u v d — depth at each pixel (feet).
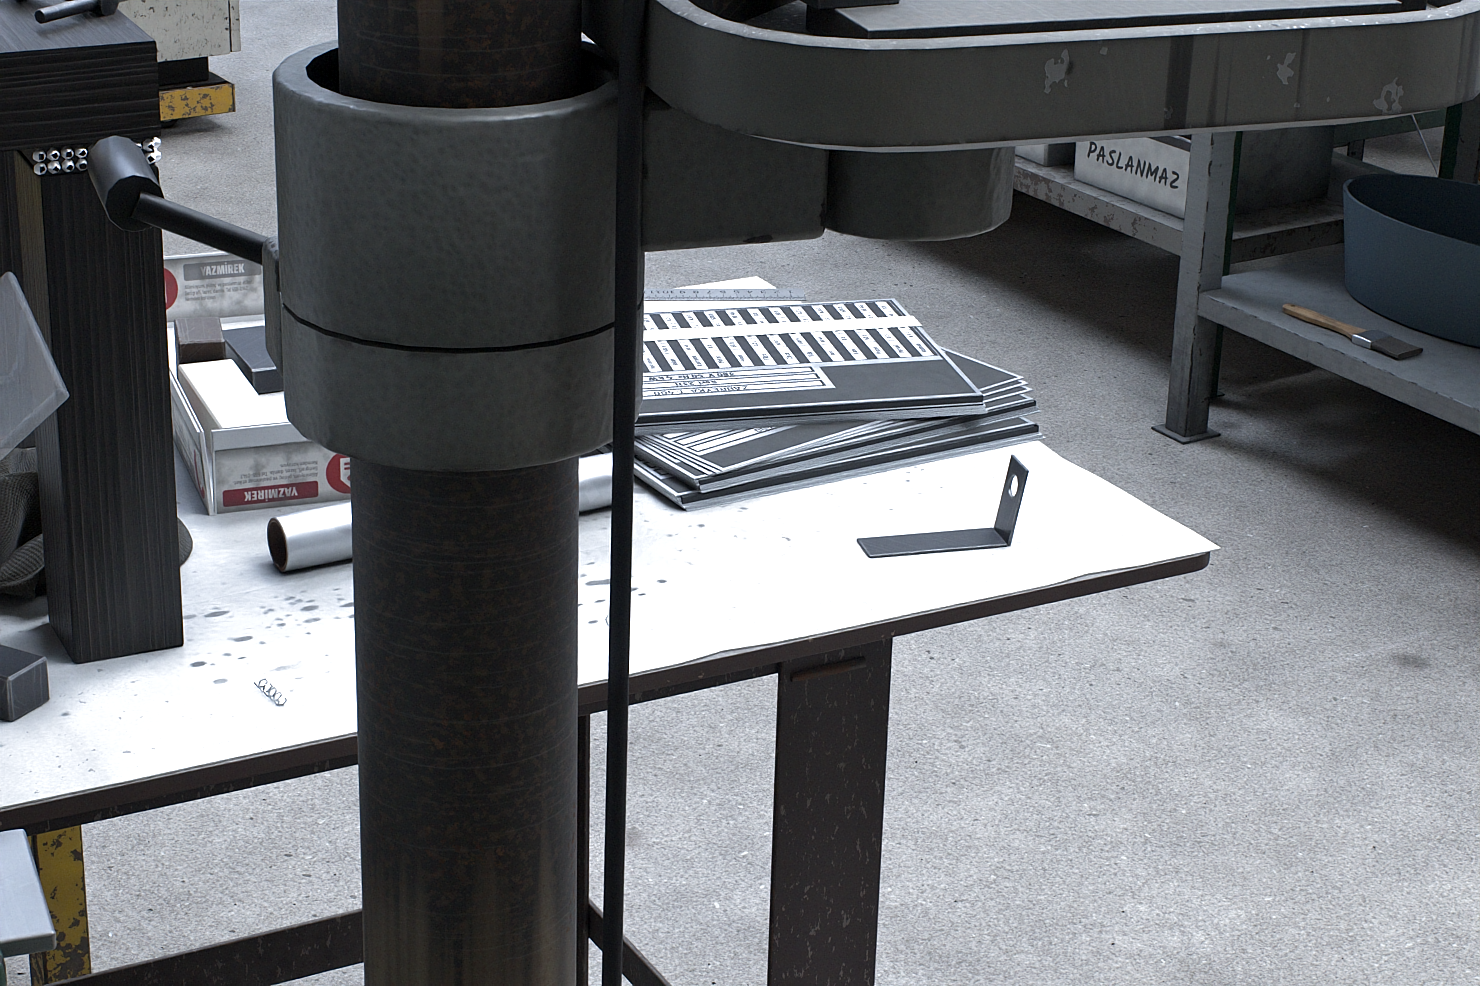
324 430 3.071
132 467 4.784
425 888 3.318
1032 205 15.099
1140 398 12.395
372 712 3.279
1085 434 11.970
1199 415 11.937
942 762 9.187
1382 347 11.029
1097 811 8.911
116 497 4.791
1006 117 2.726
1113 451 11.796
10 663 4.684
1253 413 12.262
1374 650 10.068
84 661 4.873
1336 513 11.239
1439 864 8.661
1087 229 14.721
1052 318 13.371
